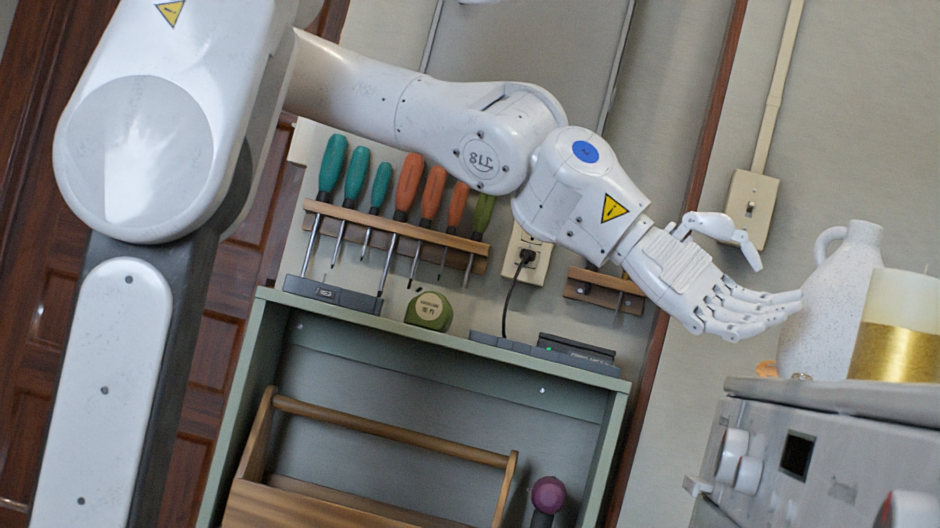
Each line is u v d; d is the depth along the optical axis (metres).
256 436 2.349
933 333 1.101
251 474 2.383
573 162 1.445
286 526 2.297
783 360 1.518
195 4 1.342
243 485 2.304
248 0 1.342
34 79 3.824
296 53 1.520
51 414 1.371
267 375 2.476
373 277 2.549
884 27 2.422
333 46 1.597
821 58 2.424
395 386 2.537
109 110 1.338
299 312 2.533
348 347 2.526
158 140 1.337
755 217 2.374
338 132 2.567
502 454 2.386
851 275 1.502
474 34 2.466
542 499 2.282
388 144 1.563
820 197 2.411
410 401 2.534
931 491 0.683
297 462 2.537
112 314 1.363
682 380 2.405
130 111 1.338
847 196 2.409
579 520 2.397
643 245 1.463
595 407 2.500
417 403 2.533
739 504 1.337
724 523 1.428
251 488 2.303
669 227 1.491
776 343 2.401
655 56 2.548
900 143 2.410
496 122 1.452
